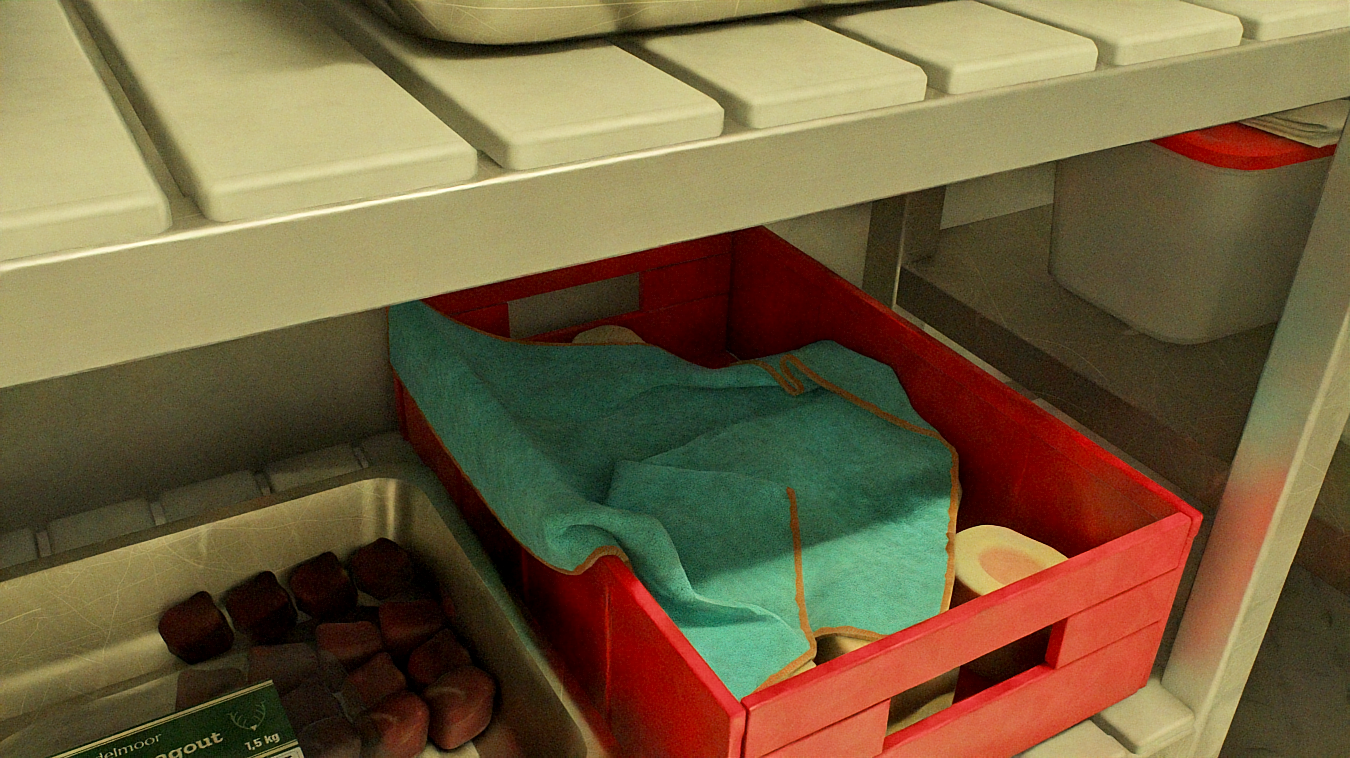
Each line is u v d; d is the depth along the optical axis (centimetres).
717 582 56.8
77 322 22.7
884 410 69.2
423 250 25.7
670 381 71.6
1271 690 85.1
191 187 24.2
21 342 22.3
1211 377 75.4
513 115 26.9
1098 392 74.6
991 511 67.0
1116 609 54.7
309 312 25.0
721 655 53.1
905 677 48.1
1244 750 80.2
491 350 73.8
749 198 29.6
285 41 31.5
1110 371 75.7
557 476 55.4
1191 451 69.4
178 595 61.0
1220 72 36.7
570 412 71.1
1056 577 50.7
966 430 67.2
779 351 82.7
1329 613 92.3
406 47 31.3
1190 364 76.8
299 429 79.8
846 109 30.1
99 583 58.7
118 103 64.8
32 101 26.8
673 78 29.6
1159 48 35.1
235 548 61.7
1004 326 80.7
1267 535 54.1
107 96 27.8
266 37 31.7
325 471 75.9
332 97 27.6
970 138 32.6
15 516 72.6
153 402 73.7
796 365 72.0
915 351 69.3
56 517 74.0
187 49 30.6
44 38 31.1
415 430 75.2
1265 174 102.9
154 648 61.0
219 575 61.8
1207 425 70.5
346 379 79.9
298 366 77.6
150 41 31.1
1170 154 114.0
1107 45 34.6
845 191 31.1
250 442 78.4
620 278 87.6
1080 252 91.2
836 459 66.6
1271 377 51.8
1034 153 34.2
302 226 24.1
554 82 29.1
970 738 53.3
